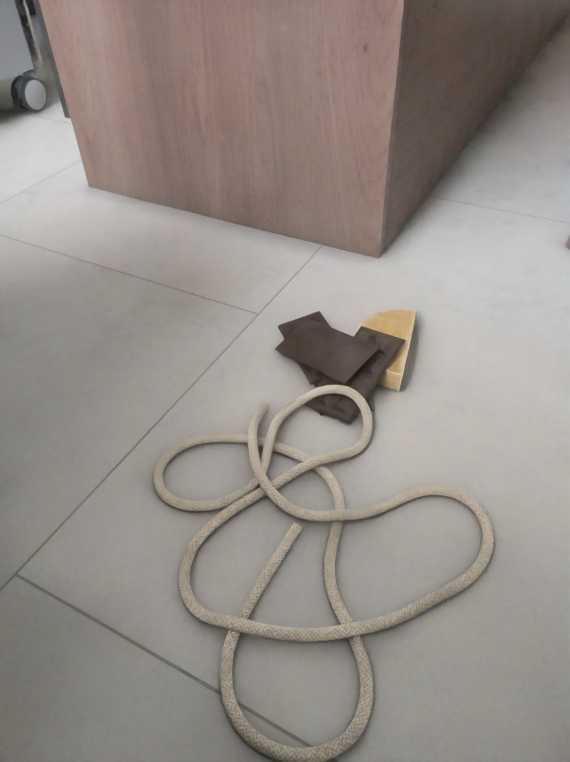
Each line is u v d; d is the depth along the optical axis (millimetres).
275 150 919
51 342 814
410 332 766
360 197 899
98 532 592
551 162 1192
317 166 902
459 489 618
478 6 1011
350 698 474
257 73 858
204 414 707
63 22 964
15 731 465
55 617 529
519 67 1521
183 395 731
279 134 899
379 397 720
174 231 1031
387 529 585
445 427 682
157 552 573
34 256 980
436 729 457
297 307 860
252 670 492
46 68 1742
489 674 485
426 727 459
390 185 887
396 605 529
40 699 481
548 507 600
